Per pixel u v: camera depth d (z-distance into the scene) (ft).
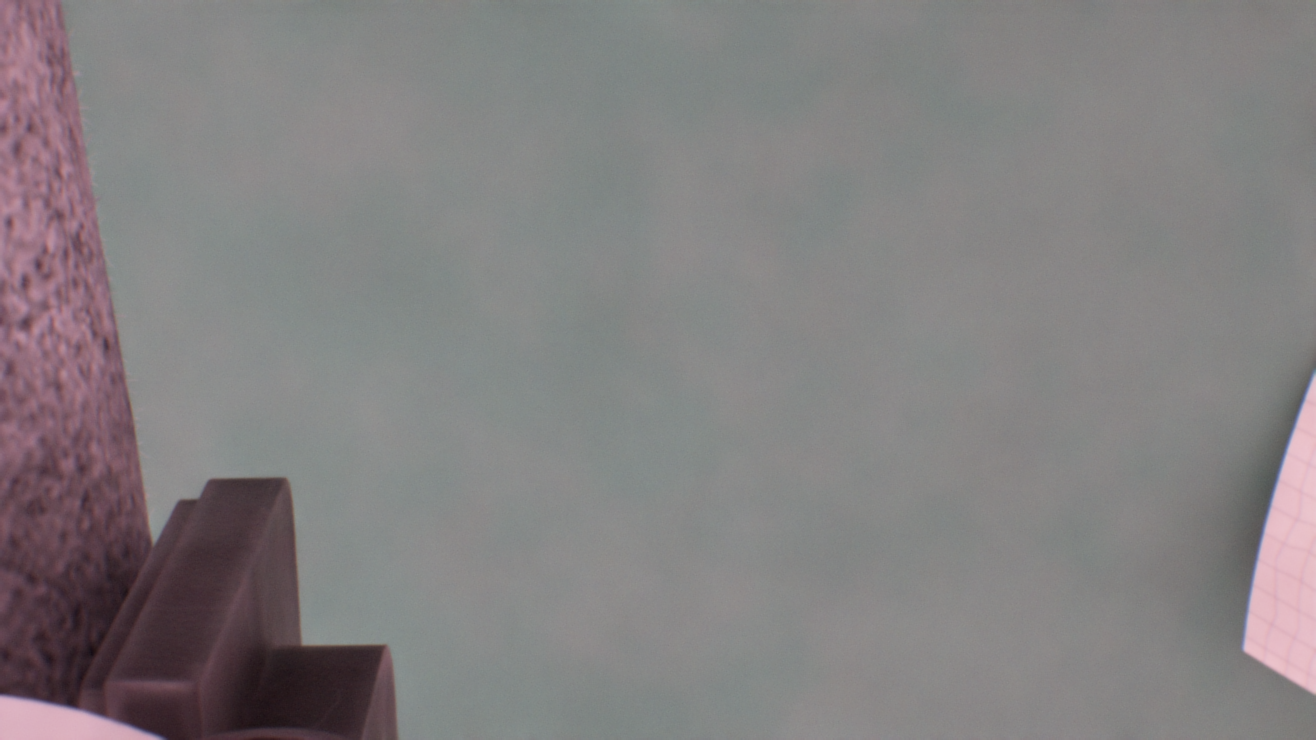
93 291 0.586
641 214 1.505
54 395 0.562
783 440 1.509
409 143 1.502
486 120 1.503
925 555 1.512
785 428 1.509
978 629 1.513
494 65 1.502
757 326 1.508
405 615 1.506
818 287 1.508
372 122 1.501
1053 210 1.510
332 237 1.502
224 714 0.494
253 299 1.502
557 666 1.509
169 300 1.501
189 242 1.500
